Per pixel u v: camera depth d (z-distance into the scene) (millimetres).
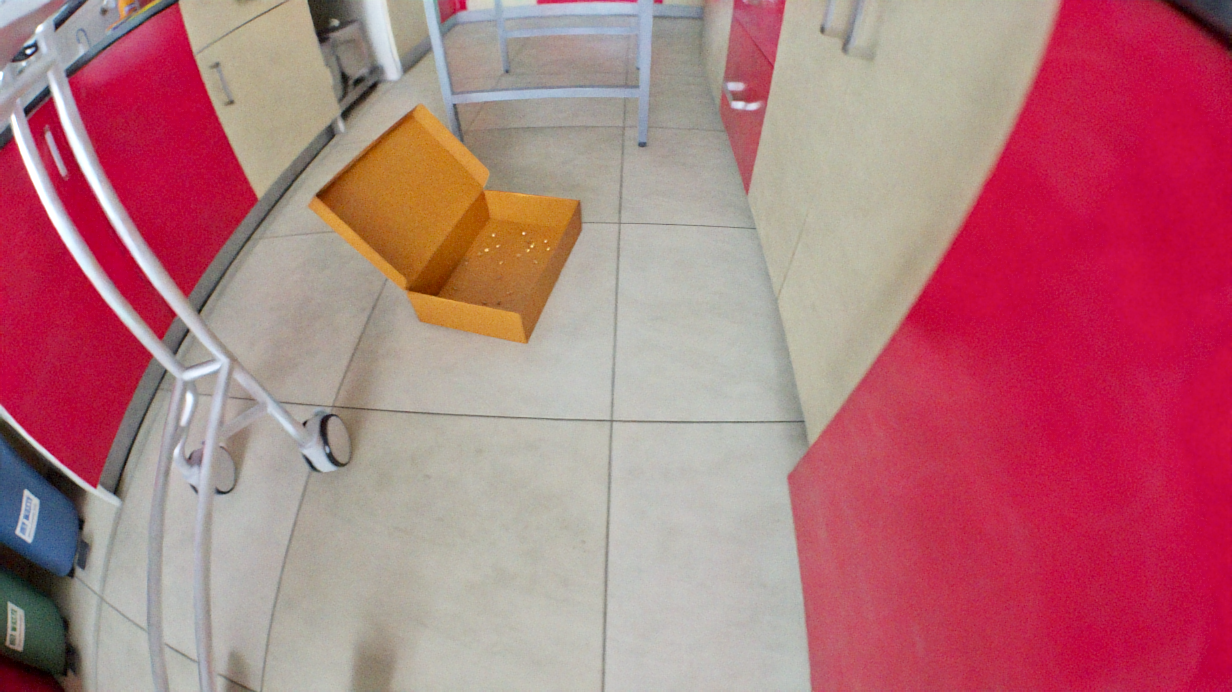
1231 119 54
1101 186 162
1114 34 117
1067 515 186
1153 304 134
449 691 570
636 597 676
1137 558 125
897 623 347
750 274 1123
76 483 652
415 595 660
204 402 858
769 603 667
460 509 757
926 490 339
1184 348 113
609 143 1516
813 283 730
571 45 2257
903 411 386
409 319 1020
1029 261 230
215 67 845
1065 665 151
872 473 435
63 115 212
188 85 780
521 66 2044
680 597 676
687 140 1542
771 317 1037
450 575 685
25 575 399
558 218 1193
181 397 567
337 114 1552
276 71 1137
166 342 904
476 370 937
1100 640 132
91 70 420
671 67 2031
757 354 972
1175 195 109
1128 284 151
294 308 1042
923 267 423
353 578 666
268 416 848
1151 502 125
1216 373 90
